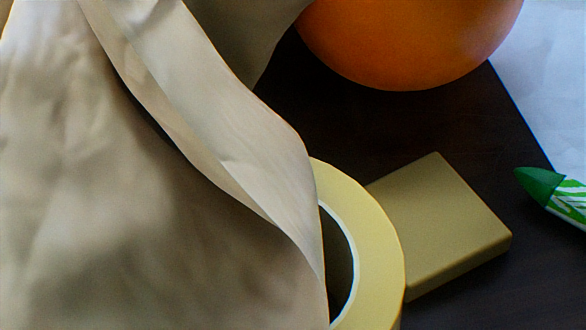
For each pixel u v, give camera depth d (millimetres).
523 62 696
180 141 545
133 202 565
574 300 622
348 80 698
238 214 580
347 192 602
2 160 566
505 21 640
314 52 664
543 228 643
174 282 567
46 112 576
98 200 566
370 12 626
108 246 555
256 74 649
